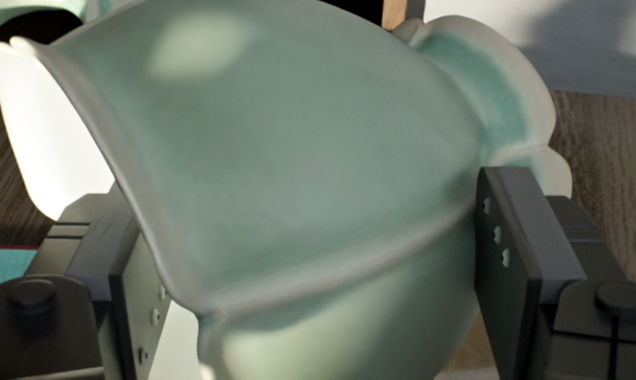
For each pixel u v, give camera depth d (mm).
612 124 629
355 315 122
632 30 685
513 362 107
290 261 118
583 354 84
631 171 596
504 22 696
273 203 116
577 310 92
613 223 563
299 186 117
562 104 644
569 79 737
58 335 88
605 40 697
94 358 84
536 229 111
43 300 91
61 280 98
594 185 587
